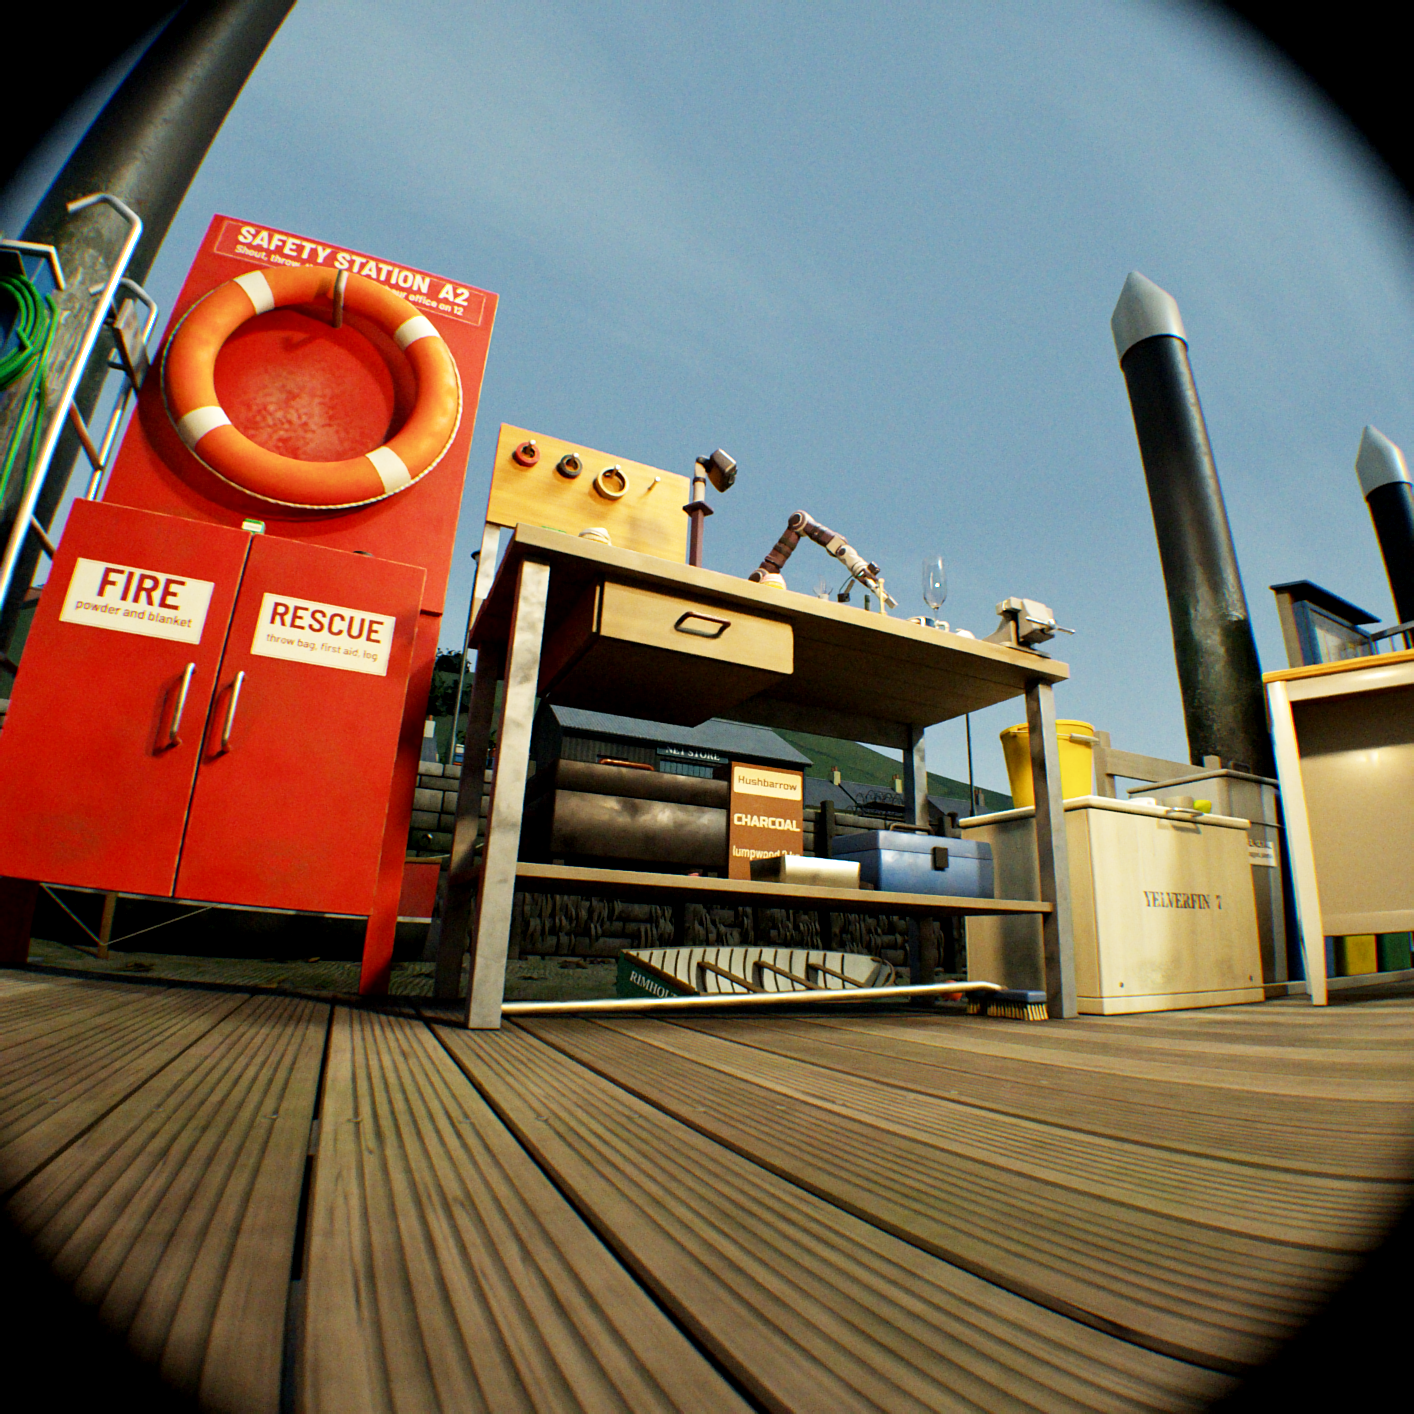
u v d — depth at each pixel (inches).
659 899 70.37
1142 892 74.16
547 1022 51.17
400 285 77.21
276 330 70.21
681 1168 19.43
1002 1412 8.30
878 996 63.80
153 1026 33.61
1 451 65.37
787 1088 31.47
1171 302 176.83
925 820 88.23
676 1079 32.46
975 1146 22.19
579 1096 27.95
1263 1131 22.01
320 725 53.44
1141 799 91.09
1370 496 242.15
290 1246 12.47
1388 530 234.27
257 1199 14.30
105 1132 16.77
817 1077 34.39
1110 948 70.24
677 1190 17.59
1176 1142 21.55
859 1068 37.06
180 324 63.85
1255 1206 15.24
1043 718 73.14
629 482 84.57
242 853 49.20
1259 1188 16.50
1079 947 71.92
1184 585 157.69
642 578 57.52
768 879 61.68
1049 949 67.67
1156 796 101.29
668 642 57.60
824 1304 11.71
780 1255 13.80
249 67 94.65
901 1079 34.06
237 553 53.78
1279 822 97.89
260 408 67.77
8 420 66.08
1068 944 67.19
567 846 55.41
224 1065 27.19
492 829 48.49
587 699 70.11
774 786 72.45
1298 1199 15.25
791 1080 33.41
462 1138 20.86
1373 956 102.09
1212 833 81.84
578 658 61.17
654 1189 17.58
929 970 83.15
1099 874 72.01
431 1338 9.78
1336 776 82.13
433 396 71.35
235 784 50.07
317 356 71.40
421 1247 13.02
